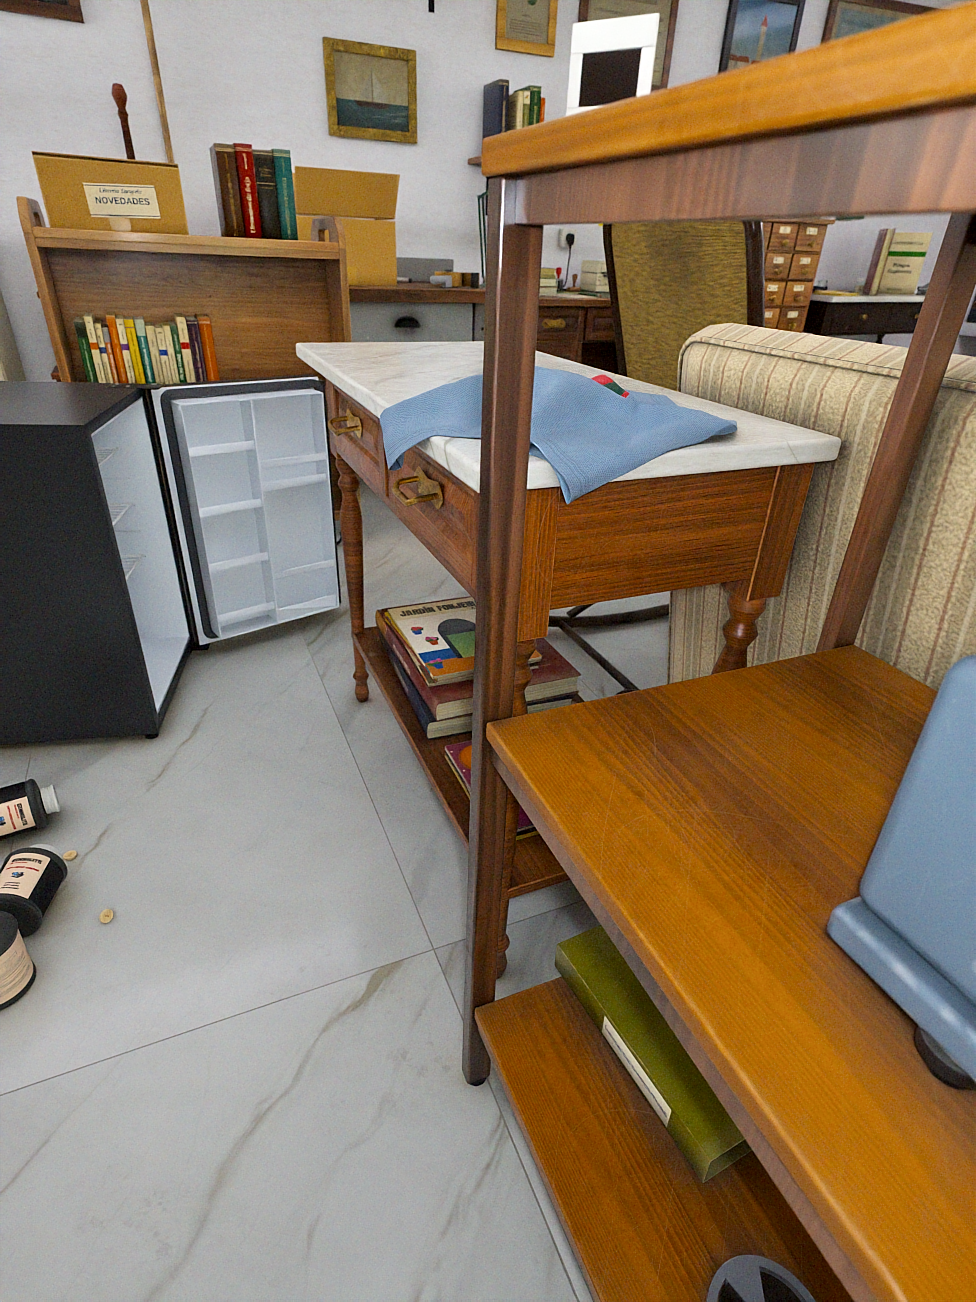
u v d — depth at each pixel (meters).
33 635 1.353
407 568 2.363
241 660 1.809
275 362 2.316
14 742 1.456
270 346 2.289
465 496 0.787
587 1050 0.792
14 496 1.228
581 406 0.742
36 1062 0.924
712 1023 0.393
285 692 1.688
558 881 0.992
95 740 1.505
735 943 0.438
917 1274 0.302
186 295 2.141
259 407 1.678
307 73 2.746
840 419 0.775
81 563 1.301
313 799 1.367
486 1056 0.893
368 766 1.459
